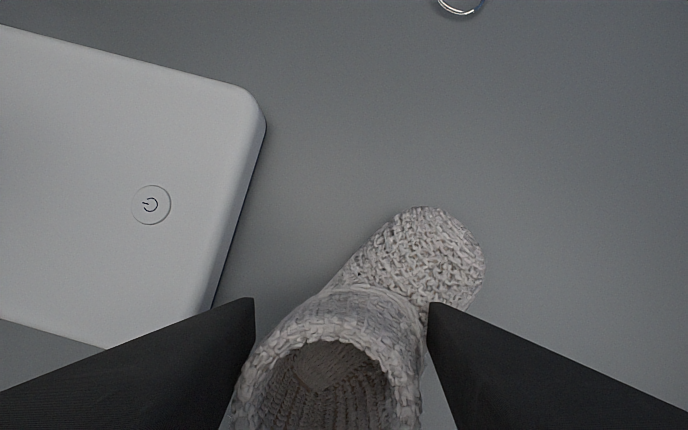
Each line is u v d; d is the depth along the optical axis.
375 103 0.162
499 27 0.166
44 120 0.140
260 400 0.092
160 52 0.165
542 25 0.166
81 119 0.140
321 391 0.141
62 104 0.141
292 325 0.087
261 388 0.089
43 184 0.137
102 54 0.144
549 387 0.063
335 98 0.162
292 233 0.155
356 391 0.135
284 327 0.090
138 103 0.141
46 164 0.138
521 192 0.156
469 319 0.095
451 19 0.167
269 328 0.150
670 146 0.159
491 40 0.165
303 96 0.162
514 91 0.162
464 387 0.077
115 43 0.166
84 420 0.052
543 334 0.149
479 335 0.085
